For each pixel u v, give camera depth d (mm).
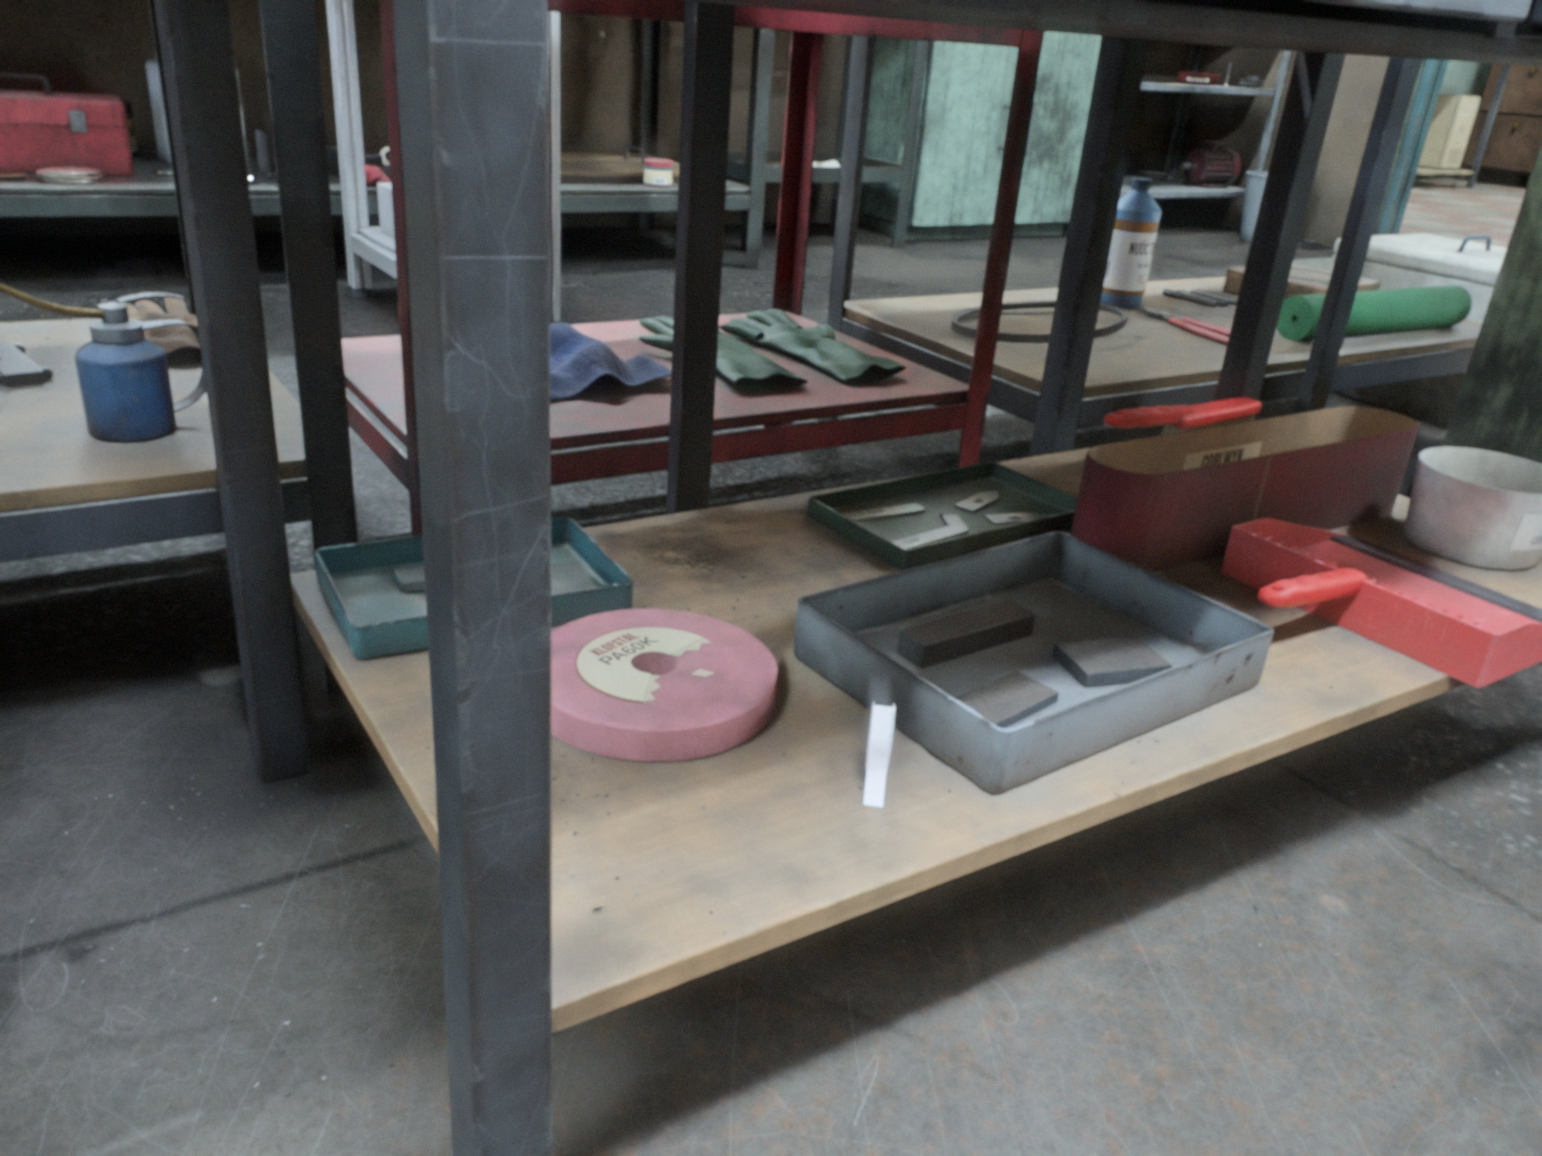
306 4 940
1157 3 554
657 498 1709
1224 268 3941
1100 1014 858
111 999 807
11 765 1033
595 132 3686
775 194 4103
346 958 854
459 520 445
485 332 423
